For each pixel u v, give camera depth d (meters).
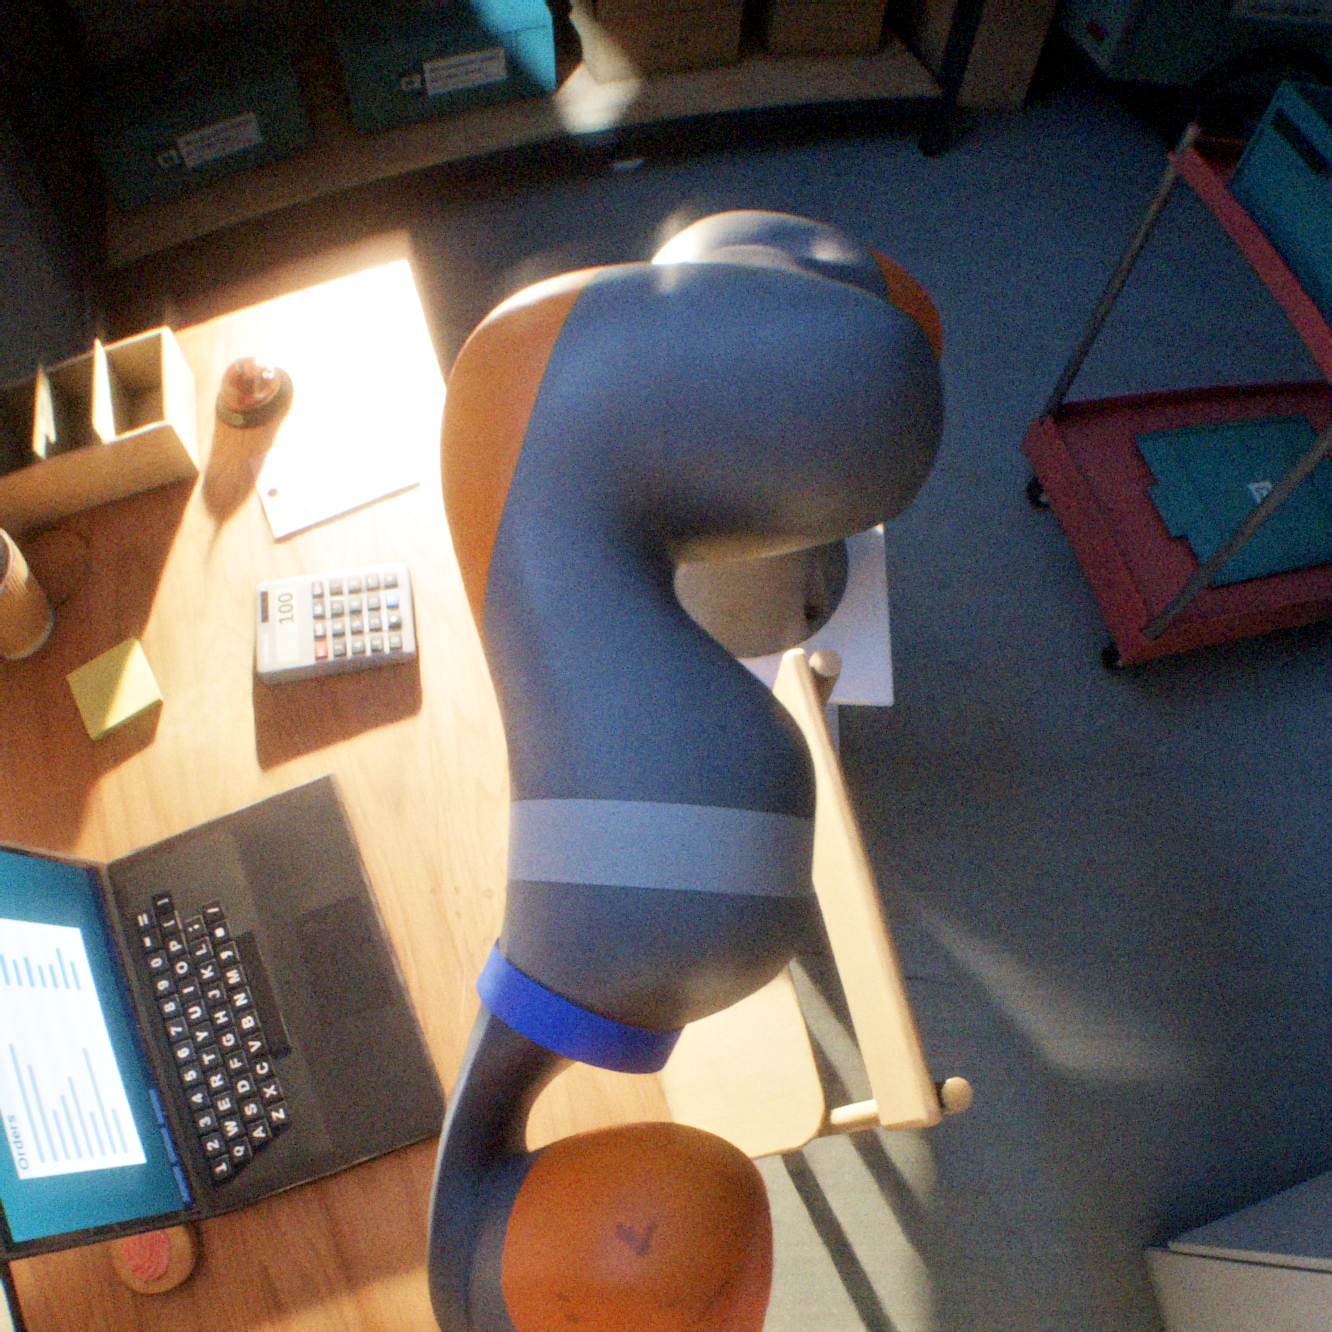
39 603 0.895
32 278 1.438
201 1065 0.862
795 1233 1.595
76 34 1.462
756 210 1.890
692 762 0.406
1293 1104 1.640
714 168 1.909
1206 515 1.566
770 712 0.429
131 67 1.476
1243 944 1.679
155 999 0.869
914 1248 1.595
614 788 0.407
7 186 1.310
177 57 1.481
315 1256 0.857
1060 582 1.770
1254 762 1.729
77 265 1.704
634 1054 0.453
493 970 0.452
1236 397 1.626
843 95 1.724
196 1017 0.866
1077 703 1.735
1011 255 1.891
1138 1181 1.617
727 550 0.448
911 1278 1.588
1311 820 1.716
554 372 0.399
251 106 1.509
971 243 1.893
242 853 0.890
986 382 1.833
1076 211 1.924
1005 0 1.603
